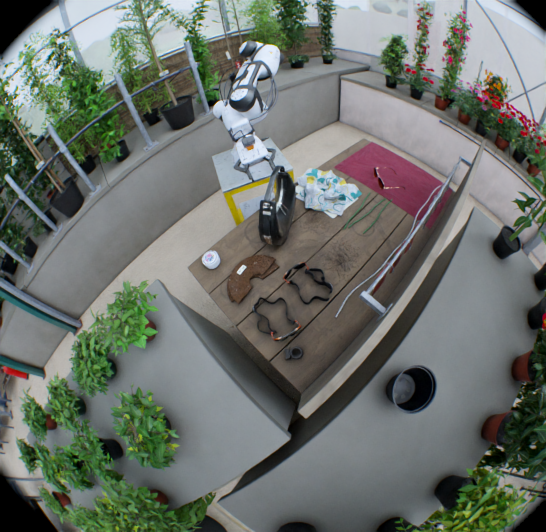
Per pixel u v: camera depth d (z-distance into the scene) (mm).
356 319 692
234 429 511
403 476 413
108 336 494
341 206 902
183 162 1671
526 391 421
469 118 1376
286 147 2430
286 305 715
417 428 493
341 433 528
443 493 292
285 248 838
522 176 1185
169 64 1447
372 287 422
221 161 1228
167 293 735
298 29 1588
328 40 1836
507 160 1243
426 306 681
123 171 1298
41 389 1223
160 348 637
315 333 686
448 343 608
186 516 322
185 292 1680
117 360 619
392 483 408
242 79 624
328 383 301
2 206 643
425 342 625
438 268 1012
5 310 850
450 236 1696
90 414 508
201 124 1523
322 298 718
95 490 315
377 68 2157
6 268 922
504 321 593
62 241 1167
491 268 705
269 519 380
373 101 2059
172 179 1701
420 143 2027
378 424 525
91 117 897
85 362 476
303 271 788
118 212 1482
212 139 1716
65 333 1536
